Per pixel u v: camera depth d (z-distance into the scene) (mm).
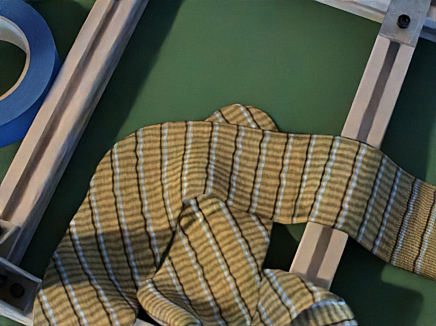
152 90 702
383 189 647
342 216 626
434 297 642
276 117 694
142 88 702
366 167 641
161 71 708
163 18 726
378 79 682
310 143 662
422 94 701
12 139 679
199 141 675
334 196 631
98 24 690
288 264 651
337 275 648
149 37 719
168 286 634
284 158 667
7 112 655
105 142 685
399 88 670
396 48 692
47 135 664
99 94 693
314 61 712
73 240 645
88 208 660
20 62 711
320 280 616
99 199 664
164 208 657
